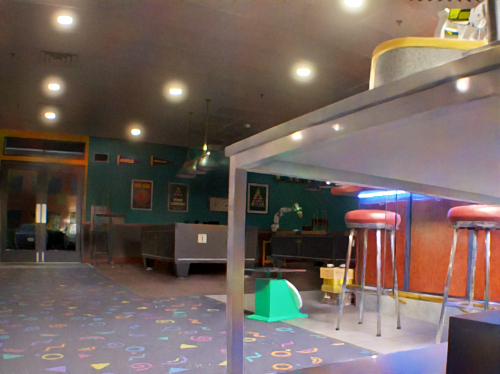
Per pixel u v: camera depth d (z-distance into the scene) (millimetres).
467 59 488
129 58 5085
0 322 2472
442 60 676
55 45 4436
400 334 2791
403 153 967
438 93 537
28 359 1771
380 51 704
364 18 4206
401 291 3307
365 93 634
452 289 3132
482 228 2471
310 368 1175
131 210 9775
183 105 7155
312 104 7155
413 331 2899
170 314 3219
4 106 6429
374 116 633
